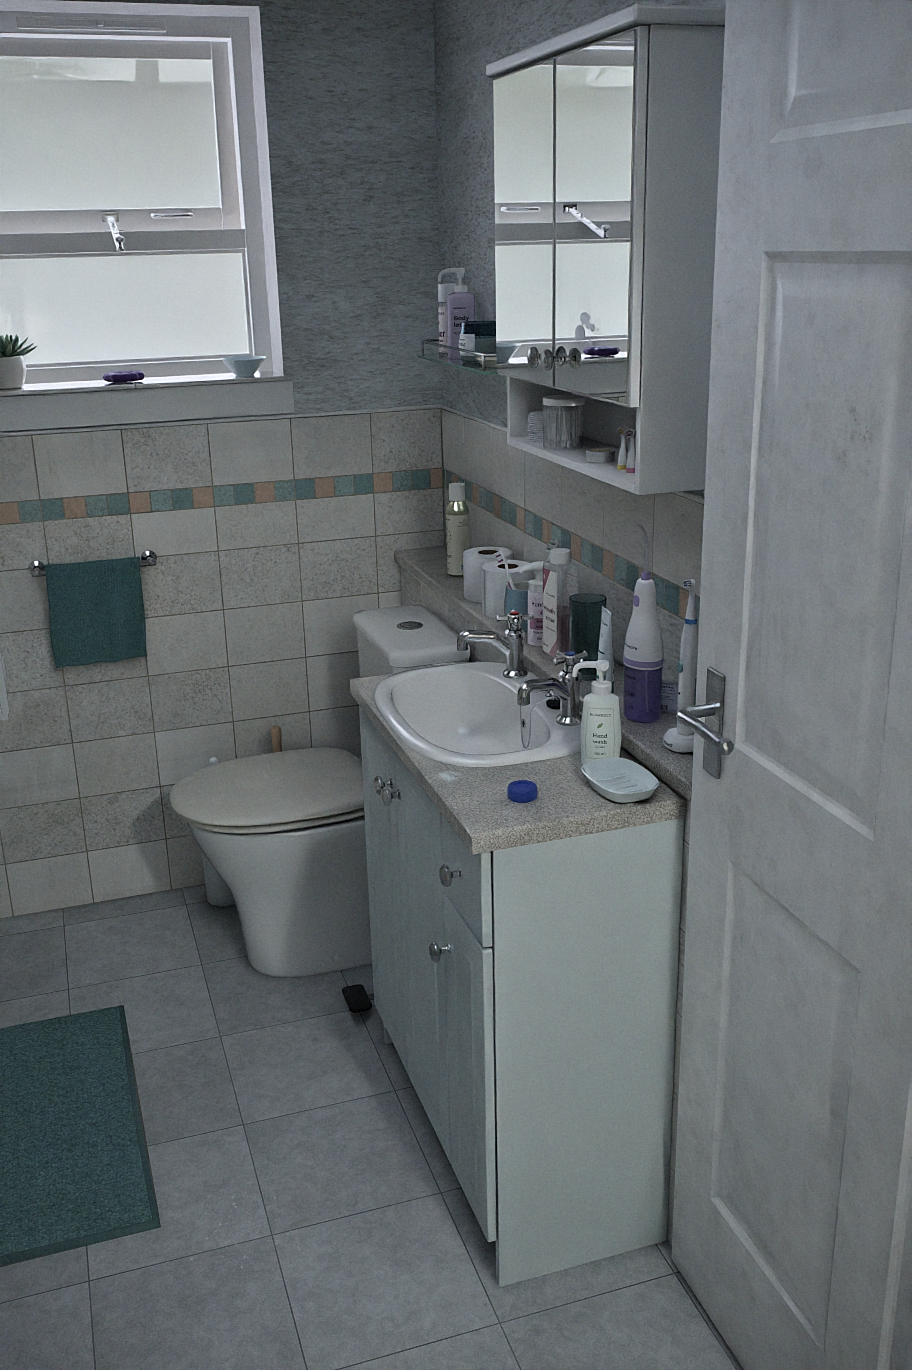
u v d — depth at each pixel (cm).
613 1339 194.4
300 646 323.9
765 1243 176.2
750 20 142.5
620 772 194.3
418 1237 215.3
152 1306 202.6
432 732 241.9
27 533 294.4
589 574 240.7
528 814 182.1
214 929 314.1
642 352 181.1
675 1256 206.4
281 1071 259.4
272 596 317.5
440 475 321.4
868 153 125.9
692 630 187.0
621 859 185.8
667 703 207.9
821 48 131.1
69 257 293.4
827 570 141.7
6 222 294.1
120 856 326.4
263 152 291.6
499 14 250.6
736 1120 179.8
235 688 322.0
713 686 168.9
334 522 316.6
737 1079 178.0
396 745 211.9
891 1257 146.6
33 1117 246.0
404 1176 229.4
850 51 126.8
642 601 198.5
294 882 280.4
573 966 189.2
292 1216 220.6
